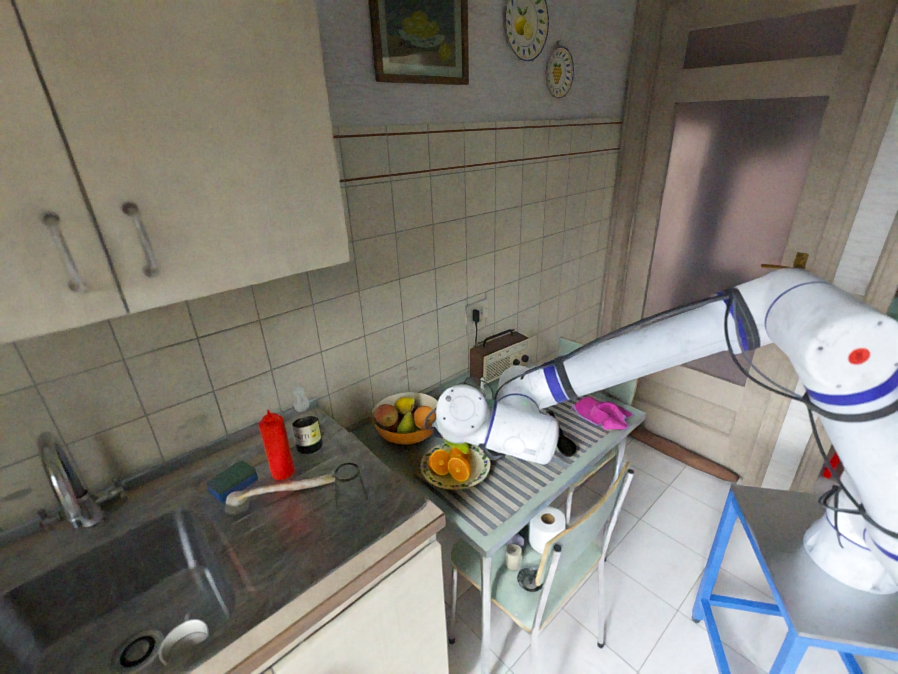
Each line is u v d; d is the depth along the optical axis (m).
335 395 1.434
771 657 1.536
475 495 1.238
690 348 0.899
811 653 1.544
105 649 0.917
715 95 1.856
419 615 1.085
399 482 1.079
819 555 1.130
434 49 1.306
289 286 1.220
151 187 0.678
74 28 0.574
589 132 1.930
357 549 0.912
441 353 1.713
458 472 1.266
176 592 1.025
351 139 1.215
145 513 1.015
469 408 0.872
